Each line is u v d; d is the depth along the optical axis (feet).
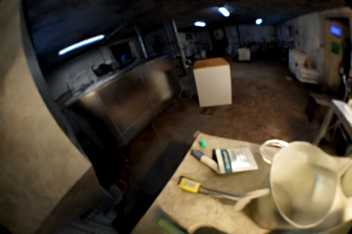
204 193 0.852
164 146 5.622
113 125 4.018
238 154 1.042
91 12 3.092
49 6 0.957
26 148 0.224
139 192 2.362
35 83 0.255
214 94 6.841
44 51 3.189
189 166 1.184
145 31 12.932
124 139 4.502
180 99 8.734
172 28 11.302
